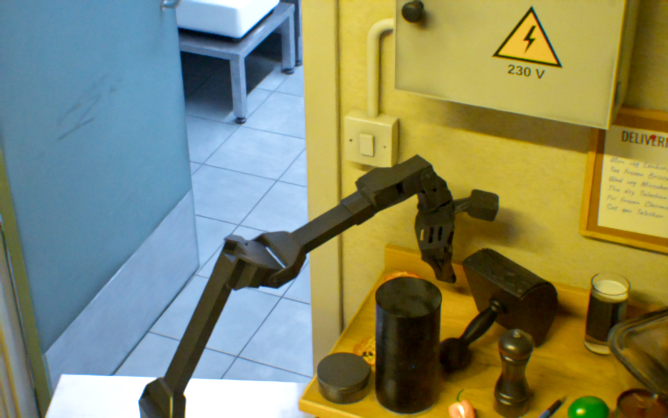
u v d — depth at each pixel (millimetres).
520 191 1997
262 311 3572
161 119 3321
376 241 2182
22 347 2948
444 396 1891
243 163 4291
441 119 1988
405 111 2009
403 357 1788
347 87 2032
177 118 3413
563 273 2048
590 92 1707
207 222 3978
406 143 2042
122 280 3280
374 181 1898
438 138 2010
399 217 2131
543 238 2027
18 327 2913
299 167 4259
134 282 3351
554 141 1921
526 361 1794
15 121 2657
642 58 1786
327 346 2352
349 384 1862
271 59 4988
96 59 2933
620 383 1907
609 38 1652
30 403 3035
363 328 2038
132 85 3128
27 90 2678
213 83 4818
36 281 2865
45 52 2717
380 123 1998
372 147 2022
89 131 2966
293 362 3374
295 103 4660
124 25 3030
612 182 1899
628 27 1683
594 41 1664
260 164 4282
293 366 3360
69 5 2774
